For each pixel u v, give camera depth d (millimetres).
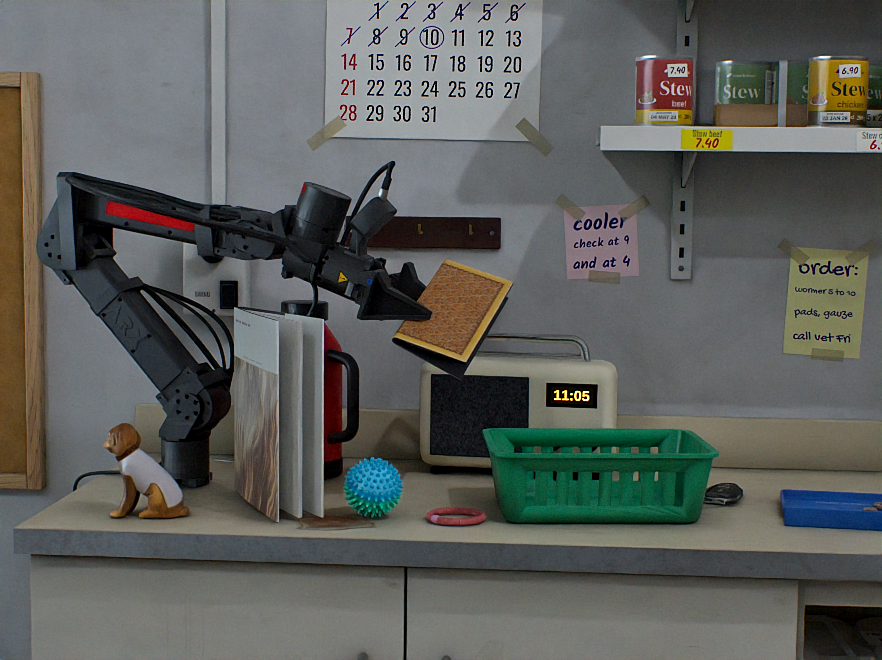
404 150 2057
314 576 1632
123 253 2105
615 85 2024
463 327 1742
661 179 2031
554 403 1915
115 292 1852
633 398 2063
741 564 1568
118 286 1854
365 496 1674
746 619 1596
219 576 1641
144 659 1658
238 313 1792
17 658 2176
